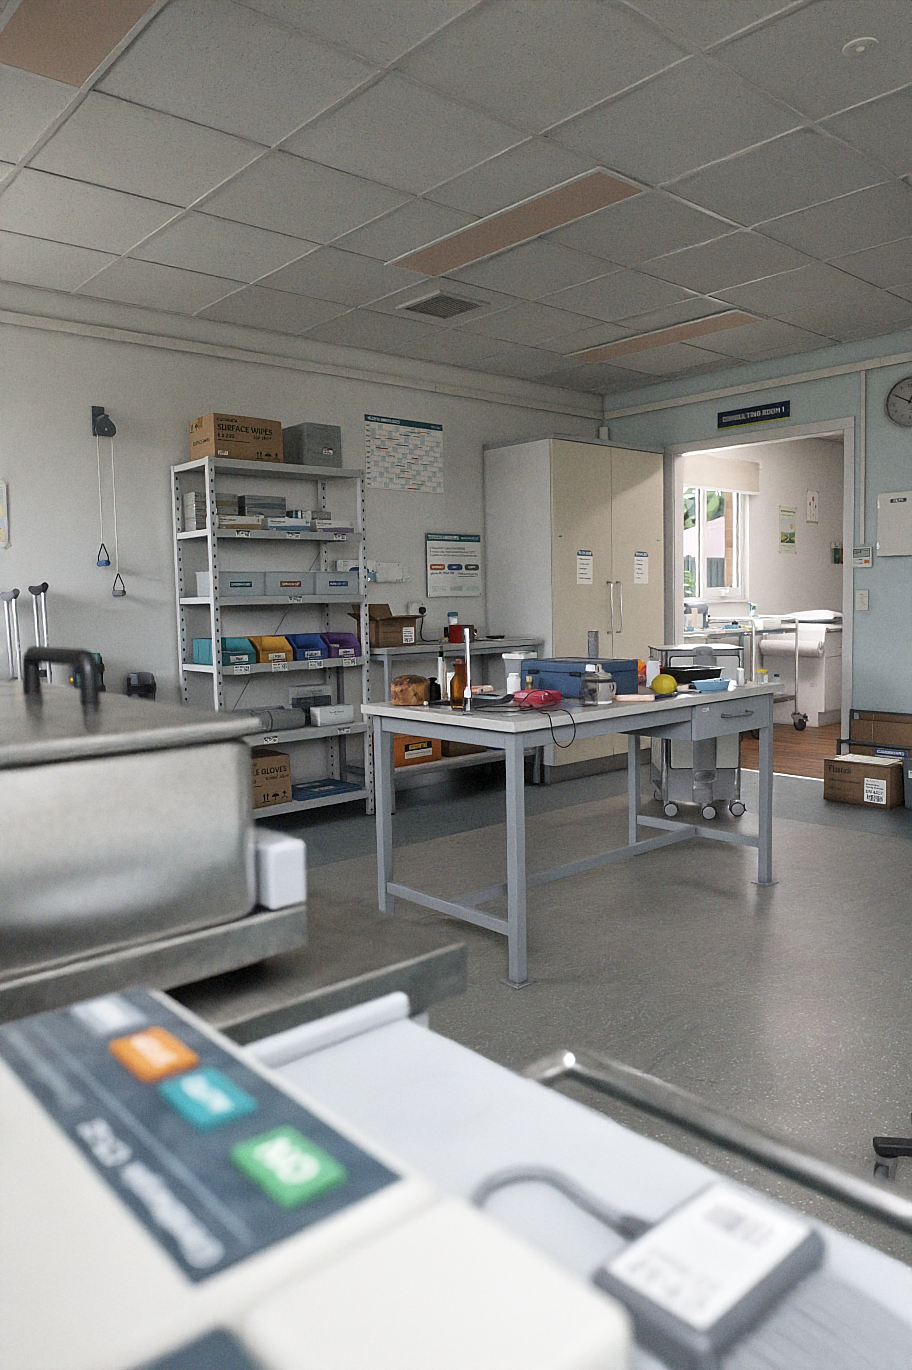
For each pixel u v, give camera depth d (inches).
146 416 181.95
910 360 204.42
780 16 91.75
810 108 110.29
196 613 190.94
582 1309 9.60
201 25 91.86
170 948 23.75
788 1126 80.36
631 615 245.58
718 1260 13.19
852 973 112.49
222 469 187.00
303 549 206.81
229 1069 14.71
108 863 22.59
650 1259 13.26
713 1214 14.20
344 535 194.09
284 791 189.81
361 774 220.15
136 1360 9.22
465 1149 17.40
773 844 171.44
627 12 90.93
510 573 236.18
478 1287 9.96
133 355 179.60
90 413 174.82
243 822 25.01
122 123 110.60
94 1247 10.67
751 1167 74.69
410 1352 9.08
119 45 93.75
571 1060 21.17
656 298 182.32
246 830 25.12
